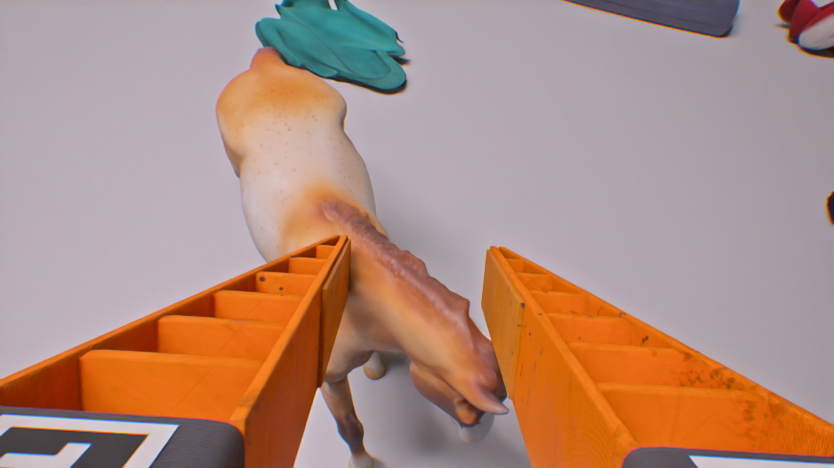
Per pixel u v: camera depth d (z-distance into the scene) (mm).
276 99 230
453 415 178
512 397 132
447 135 397
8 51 409
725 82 443
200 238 342
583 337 118
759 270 357
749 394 87
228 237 344
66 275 324
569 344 102
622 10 470
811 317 343
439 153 388
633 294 343
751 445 87
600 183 384
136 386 83
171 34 429
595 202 376
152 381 83
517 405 127
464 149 391
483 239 355
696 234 368
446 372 160
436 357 160
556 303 134
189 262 334
